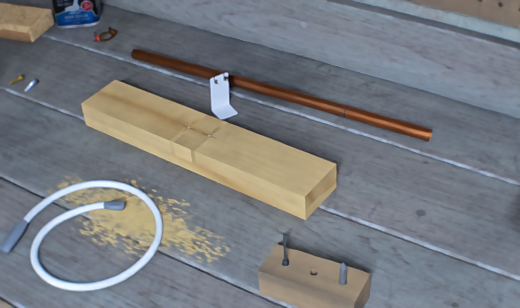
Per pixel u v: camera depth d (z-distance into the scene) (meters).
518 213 0.842
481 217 0.841
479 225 0.832
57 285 0.791
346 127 0.982
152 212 0.879
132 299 0.778
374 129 0.975
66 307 0.774
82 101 1.062
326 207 0.870
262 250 0.823
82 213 0.885
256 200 0.885
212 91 1.003
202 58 1.130
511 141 0.941
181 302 0.772
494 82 0.964
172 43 1.169
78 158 0.963
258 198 0.884
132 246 0.838
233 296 0.775
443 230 0.830
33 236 0.857
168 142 0.928
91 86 1.090
